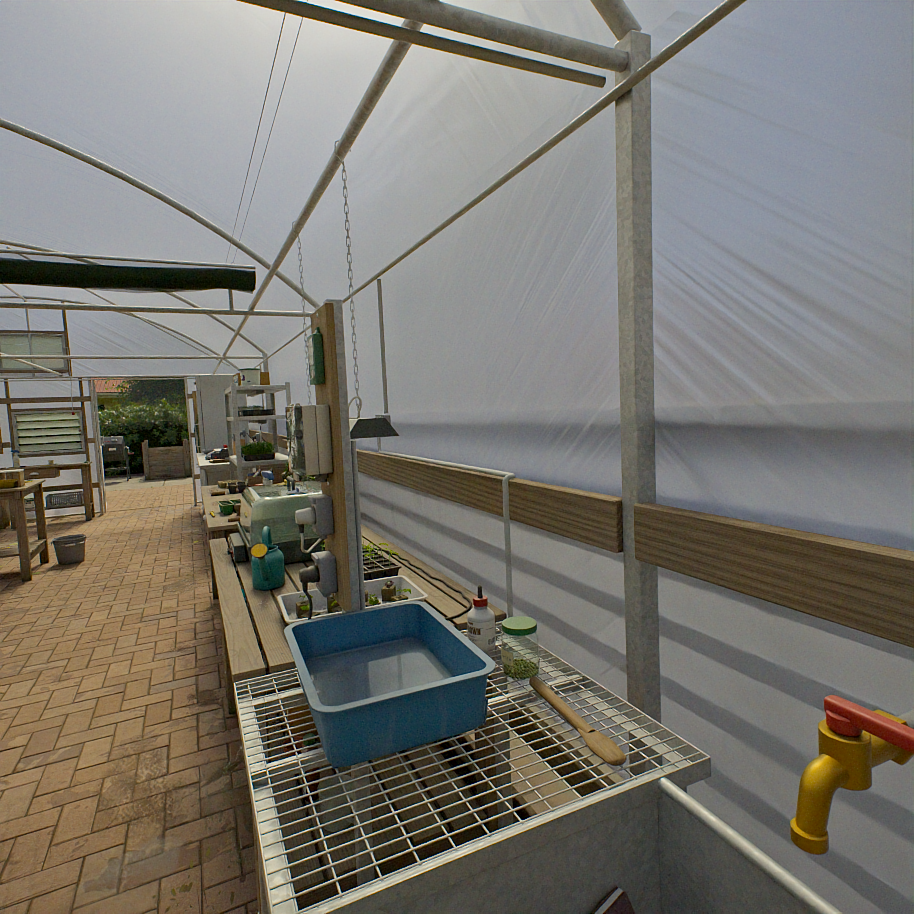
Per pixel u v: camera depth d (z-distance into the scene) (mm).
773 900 717
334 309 1298
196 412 8975
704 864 813
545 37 1040
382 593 1714
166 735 2544
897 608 745
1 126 3120
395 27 963
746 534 934
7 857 1901
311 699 935
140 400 21252
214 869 1790
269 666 1324
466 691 999
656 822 886
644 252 1149
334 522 1300
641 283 1150
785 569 878
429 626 1298
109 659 3384
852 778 419
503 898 777
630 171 1131
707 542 1006
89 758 2407
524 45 1037
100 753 2438
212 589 4364
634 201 1132
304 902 1430
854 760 417
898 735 393
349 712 917
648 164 1141
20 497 5112
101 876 1793
